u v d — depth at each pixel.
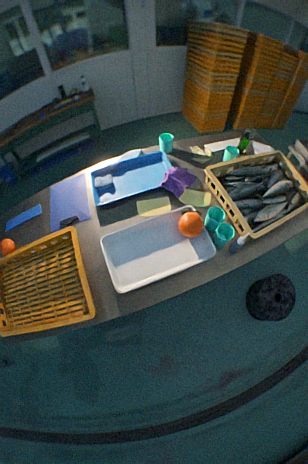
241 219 0.738
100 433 1.022
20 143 1.439
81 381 1.253
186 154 0.991
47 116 1.336
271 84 1.498
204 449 0.949
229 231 0.767
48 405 1.090
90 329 1.444
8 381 1.118
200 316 1.498
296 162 2.167
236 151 0.911
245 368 1.311
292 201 0.868
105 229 0.833
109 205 0.875
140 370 1.329
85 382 1.253
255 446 0.895
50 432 0.932
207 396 1.225
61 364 1.299
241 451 0.888
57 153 1.911
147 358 1.371
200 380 1.291
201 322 1.481
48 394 1.148
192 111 2.079
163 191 0.901
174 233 0.793
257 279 1.599
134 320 1.485
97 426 1.057
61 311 0.699
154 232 0.794
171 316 1.500
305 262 1.646
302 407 1.031
